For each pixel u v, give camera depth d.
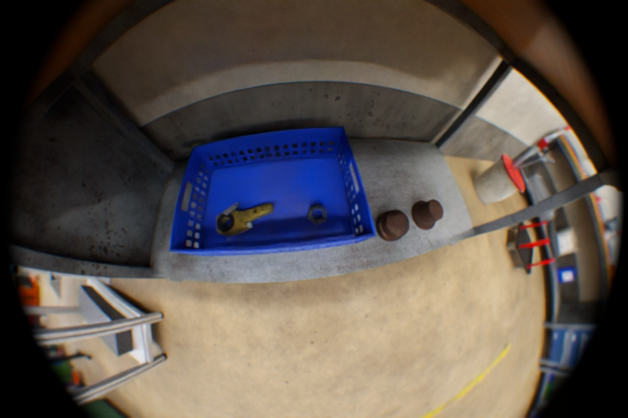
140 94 0.270
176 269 0.431
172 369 0.334
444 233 0.525
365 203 0.388
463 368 0.347
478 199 0.814
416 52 0.312
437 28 0.206
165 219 0.506
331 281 0.613
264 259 0.477
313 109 0.573
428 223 0.506
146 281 0.521
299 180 0.583
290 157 0.619
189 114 0.451
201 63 0.290
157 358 0.305
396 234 0.450
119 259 0.280
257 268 0.464
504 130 0.576
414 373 0.399
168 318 0.465
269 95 0.480
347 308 0.566
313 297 0.584
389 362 0.446
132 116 0.322
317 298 0.583
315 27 0.267
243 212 0.493
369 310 0.561
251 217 0.488
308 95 0.506
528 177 0.816
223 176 0.582
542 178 0.646
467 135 0.705
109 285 0.436
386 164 0.648
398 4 0.173
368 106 0.570
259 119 0.579
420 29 0.229
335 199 0.557
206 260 0.459
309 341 0.503
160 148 0.547
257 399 0.346
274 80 0.424
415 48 0.299
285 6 0.199
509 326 0.383
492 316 0.460
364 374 0.426
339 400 0.363
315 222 0.501
